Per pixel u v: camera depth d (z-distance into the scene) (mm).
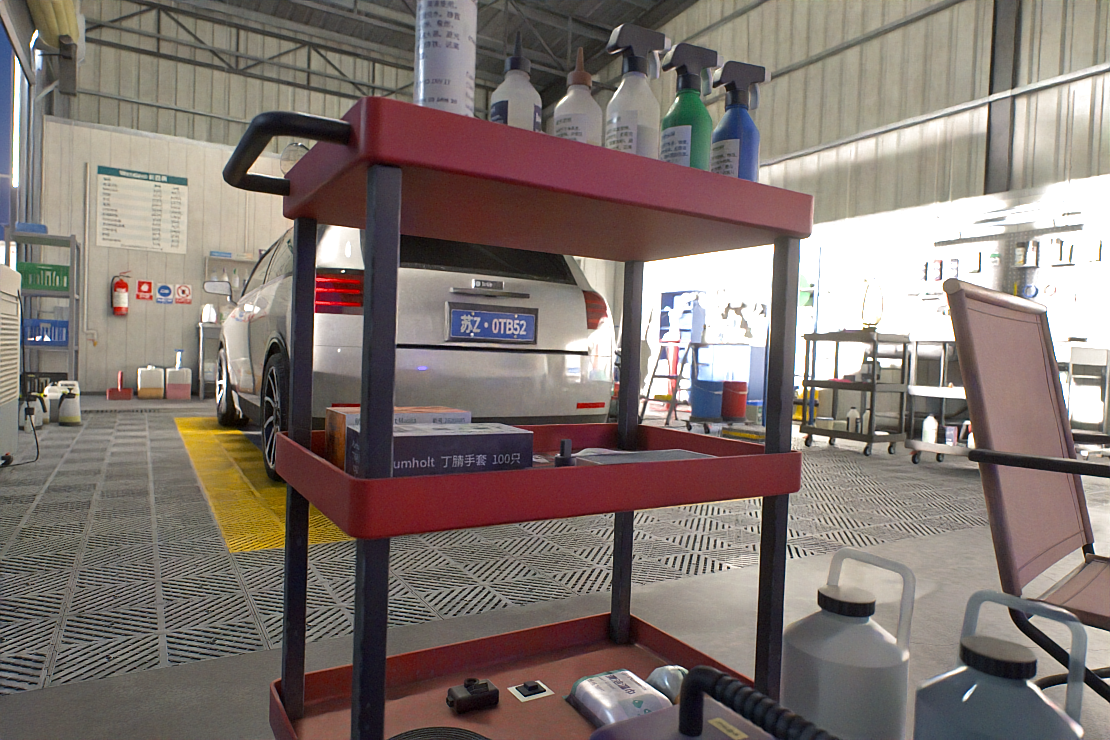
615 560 1337
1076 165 5924
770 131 8839
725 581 2101
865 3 7727
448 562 2192
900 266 7196
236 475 3488
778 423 1011
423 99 751
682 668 1123
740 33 9308
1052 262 5845
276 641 1568
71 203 7597
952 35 6885
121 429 5077
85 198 7813
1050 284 5959
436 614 1755
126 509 2713
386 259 696
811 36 8346
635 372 1322
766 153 8880
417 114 690
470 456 915
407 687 1130
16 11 6523
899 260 7207
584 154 794
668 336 8971
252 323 3956
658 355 7369
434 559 2217
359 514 680
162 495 2979
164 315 8256
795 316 1016
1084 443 5768
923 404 6958
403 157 684
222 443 4566
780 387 1009
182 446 4382
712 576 2145
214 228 8484
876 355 5052
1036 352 1446
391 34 11804
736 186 921
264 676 1395
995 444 1193
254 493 3086
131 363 8102
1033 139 6240
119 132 7949
